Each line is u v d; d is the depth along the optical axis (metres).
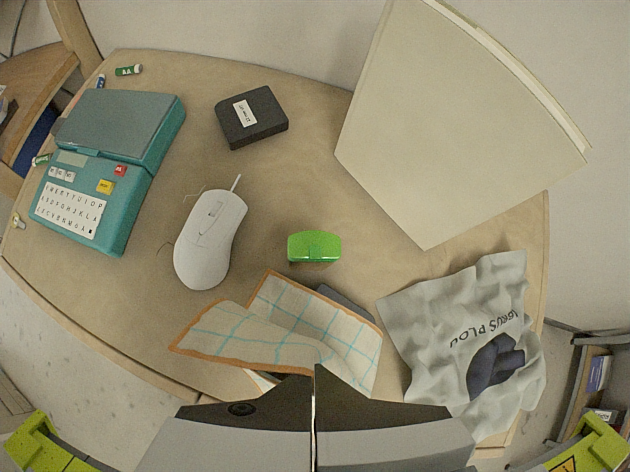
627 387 0.775
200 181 0.288
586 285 0.623
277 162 0.306
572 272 0.591
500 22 0.181
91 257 0.248
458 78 0.135
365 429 0.061
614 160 0.237
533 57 0.196
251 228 0.283
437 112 0.166
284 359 0.110
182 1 0.246
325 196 0.303
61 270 0.236
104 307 0.238
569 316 0.971
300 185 0.302
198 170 0.291
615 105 0.170
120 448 0.763
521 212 0.343
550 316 1.070
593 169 0.279
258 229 0.284
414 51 0.144
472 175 0.179
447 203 0.220
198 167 0.292
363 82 0.199
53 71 0.257
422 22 0.123
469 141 0.161
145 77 0.315
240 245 0.277
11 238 0.225
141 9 0.253
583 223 0.397
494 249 0.319
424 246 0.294
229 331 0.132
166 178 0.283
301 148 0.314
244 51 0.328
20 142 0.244
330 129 0.327
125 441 0.780
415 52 0.144
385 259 0.295
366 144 0.253
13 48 0.231
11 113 0.225
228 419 0.062
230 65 0.336
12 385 0.639
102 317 0.235
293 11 0.252
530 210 0.347
